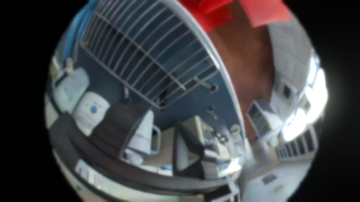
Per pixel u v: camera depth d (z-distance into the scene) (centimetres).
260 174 204.2
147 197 28.0
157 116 32.7
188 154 23.6
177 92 25.5
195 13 56.4
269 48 75.0
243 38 74.3
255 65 101.5
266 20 9.8
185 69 20.7
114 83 20.4
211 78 23.0
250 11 9.9
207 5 37.1
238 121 42.3
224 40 79.8
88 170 7.1
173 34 14.4
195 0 43.7
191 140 8.3
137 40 14.0
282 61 61.9
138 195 25.3
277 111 137.3
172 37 14.9
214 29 70.7
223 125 42.9
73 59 8.1
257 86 132.5
